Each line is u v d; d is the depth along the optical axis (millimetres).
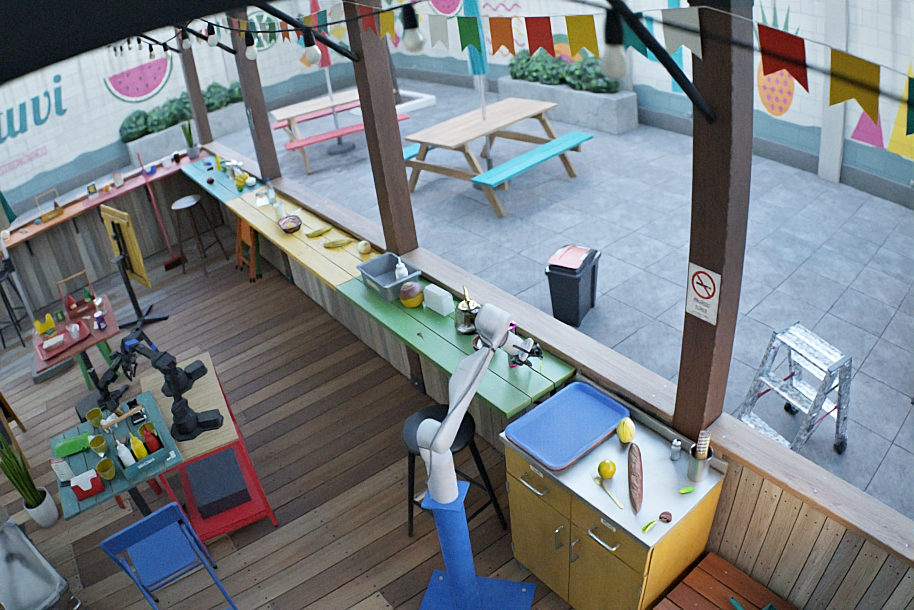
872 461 2947
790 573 1971
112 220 4993
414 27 1215
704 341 1974
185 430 2971
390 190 3414
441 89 11491
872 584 1622
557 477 2209
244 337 5010
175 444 2852
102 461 2679
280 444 3878
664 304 4624
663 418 2309
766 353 2961
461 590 2426
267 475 3650
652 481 2114
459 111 9928
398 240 3567
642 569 1988
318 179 8012
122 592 2911
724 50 1466
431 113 10038
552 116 8912
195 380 3388
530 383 2600
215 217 7104
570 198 6464
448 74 11584
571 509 2235
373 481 3525
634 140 7835
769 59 1368
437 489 2111
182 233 6917
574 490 2144
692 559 2279
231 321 5255
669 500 2026
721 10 1412
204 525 3143
